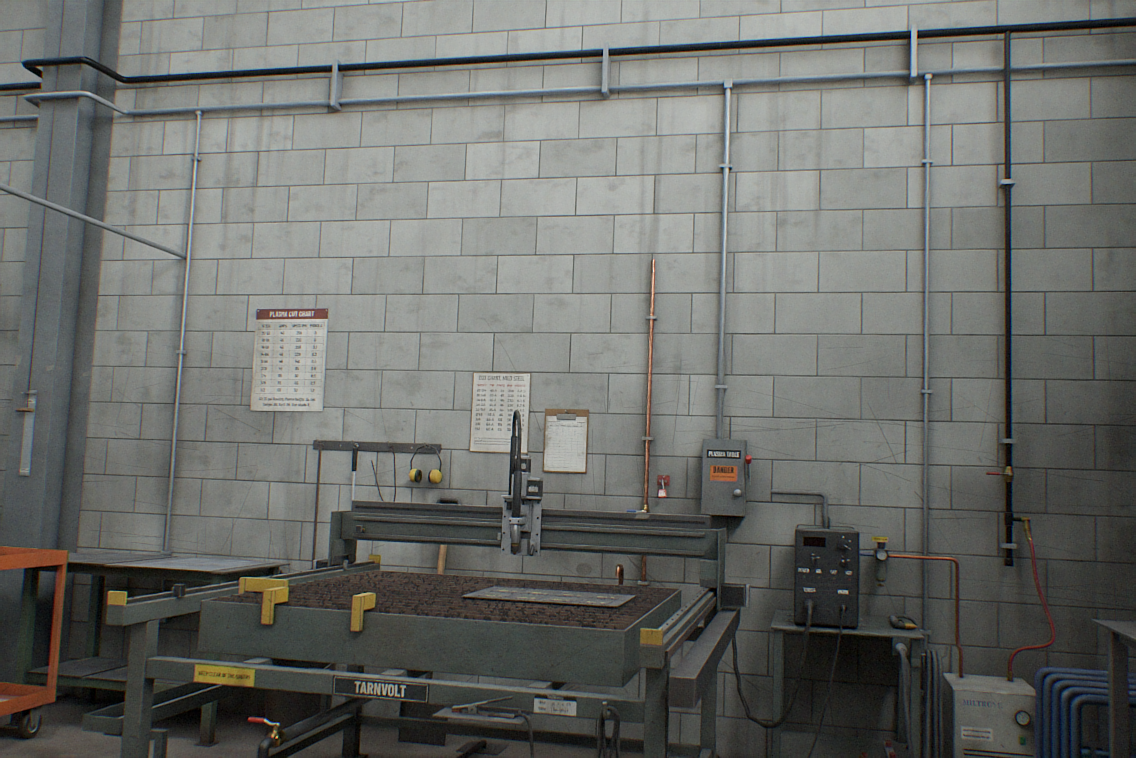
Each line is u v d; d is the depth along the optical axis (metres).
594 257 5.310
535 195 5.418
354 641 3.186
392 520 4.597
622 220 5.297
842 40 5.065
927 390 4.839
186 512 5.682
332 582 4.033
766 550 4.963
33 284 5.705
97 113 6.071
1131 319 4.706
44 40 6.229
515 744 5.064
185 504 5.689
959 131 4.965
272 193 5.770
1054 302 4.788
